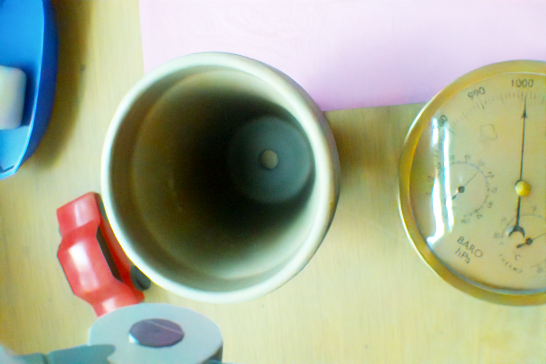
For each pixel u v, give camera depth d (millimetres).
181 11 366
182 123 313
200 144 339
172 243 301
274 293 368
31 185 414
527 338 326
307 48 346
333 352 361
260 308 372
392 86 334
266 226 332
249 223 339
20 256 424
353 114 342
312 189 323
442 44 323
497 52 315
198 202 333
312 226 270
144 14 373
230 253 305
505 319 329
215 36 361
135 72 380
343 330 358
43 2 364
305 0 343
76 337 417
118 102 386
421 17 325
